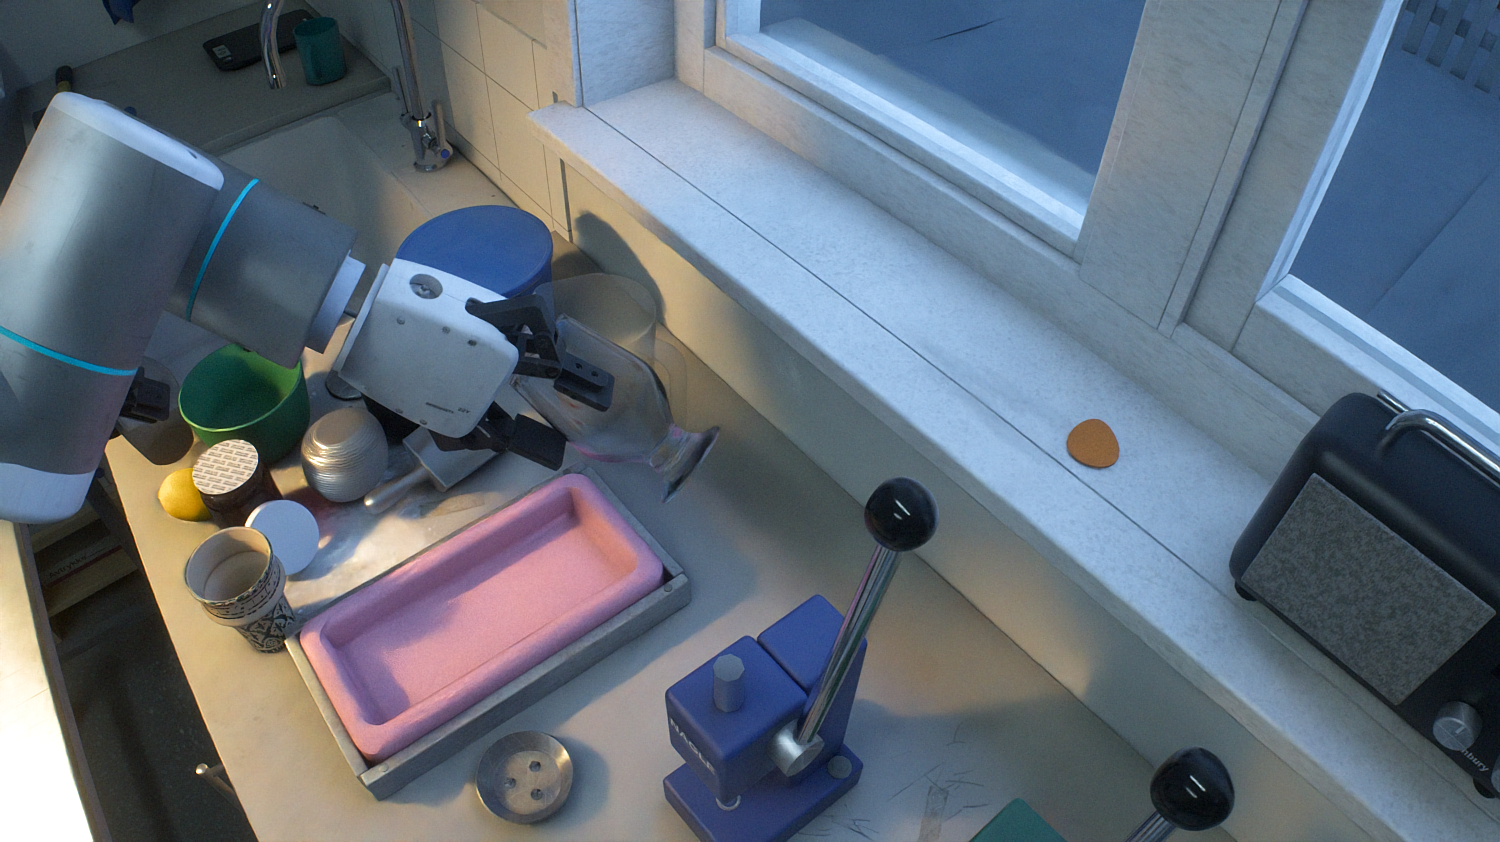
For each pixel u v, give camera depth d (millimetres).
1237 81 556
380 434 881
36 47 1487
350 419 872
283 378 953
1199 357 682
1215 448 700
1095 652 746
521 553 846
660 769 730
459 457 937
